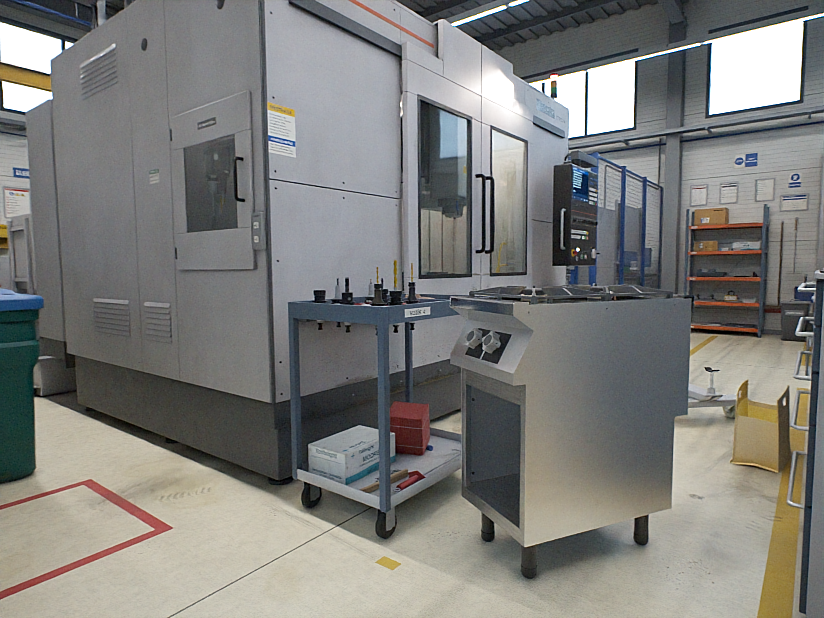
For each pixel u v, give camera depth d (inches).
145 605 62.31
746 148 302.13
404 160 114.14
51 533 79.54
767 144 295.83
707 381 180.02
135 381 126.62
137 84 113.04
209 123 95.97
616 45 341.93
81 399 148.30
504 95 146.33
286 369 92.84
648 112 332.78
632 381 68.74
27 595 64.41
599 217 243.64
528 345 61.64
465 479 76.63
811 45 281.04
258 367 92.90
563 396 64.28
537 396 62.68
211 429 106.85
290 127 91.25
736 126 304.32
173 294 109.56
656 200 322.19
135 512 86.17
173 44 103.07
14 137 292.53
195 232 101.41
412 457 95.12
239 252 92.92
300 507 87.54
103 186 126.74
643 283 302.23
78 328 142.18
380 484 74.54
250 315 93.34
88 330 138.10
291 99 91.20
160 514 85.43
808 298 287.44
